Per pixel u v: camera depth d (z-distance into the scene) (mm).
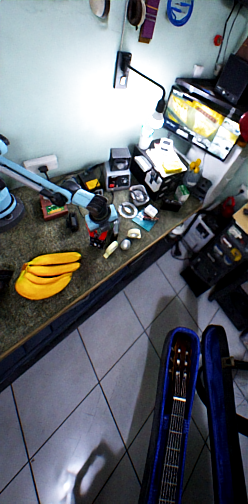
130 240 910
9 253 717
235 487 558
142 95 1053
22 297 647
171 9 782
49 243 785
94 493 826
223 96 1180
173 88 1140
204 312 1461
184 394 757
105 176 1061
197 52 1124
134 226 967
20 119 718
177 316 1382
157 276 1523
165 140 1118
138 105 1082
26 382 963
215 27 1090
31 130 772
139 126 1208
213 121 1150
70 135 910
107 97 911
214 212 1622
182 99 1155
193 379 815
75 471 846
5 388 931
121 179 1061
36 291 629
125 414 1000
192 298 1500
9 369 773
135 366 1134
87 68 761
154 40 881
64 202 546
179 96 1152
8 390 929
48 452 855
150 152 1078
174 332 891
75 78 755
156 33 865
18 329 594
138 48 853
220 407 733
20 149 792
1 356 550
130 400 1038
